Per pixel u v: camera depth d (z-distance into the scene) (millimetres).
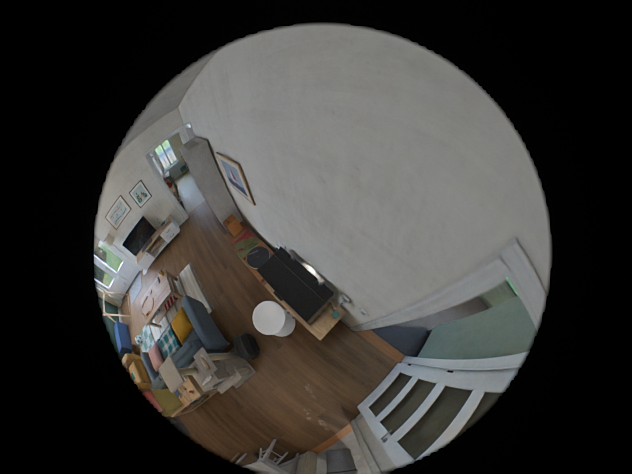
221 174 1571
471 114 105
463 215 258
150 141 1161
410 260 490
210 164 1324
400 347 1898
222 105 531
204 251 2653
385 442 532
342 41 109
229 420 1153
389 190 379
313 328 1436
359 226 572
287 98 333
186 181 4124
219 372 1194
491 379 323
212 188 1547
